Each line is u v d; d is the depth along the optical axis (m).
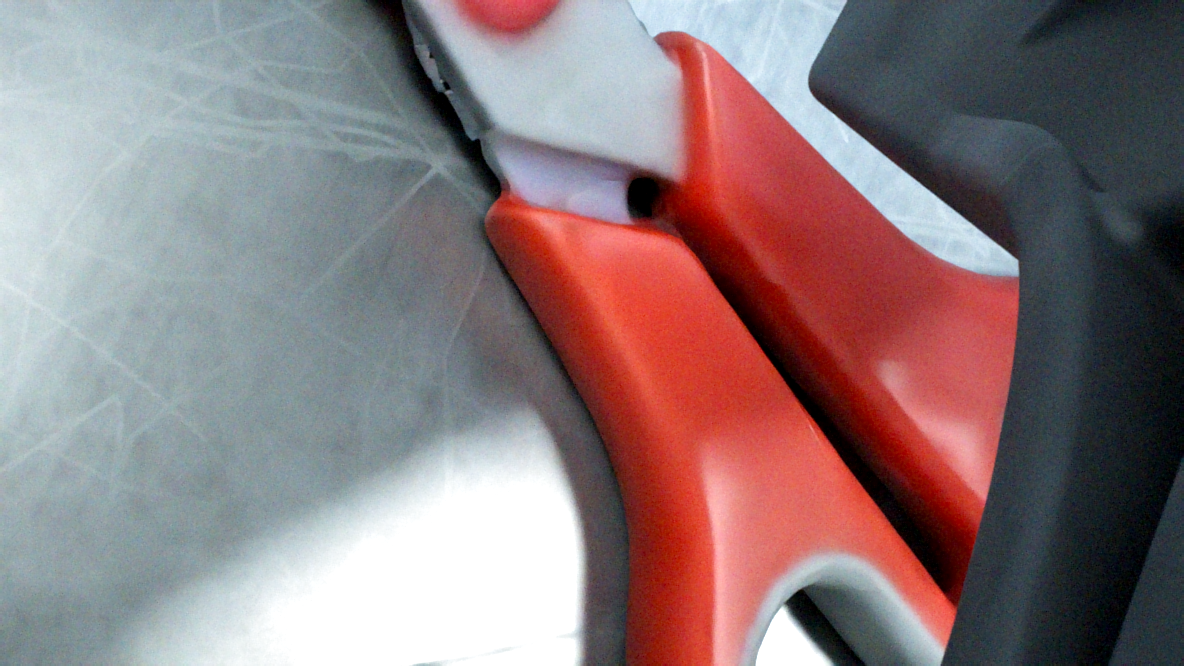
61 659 0.167
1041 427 0.076
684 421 0.186
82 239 0.168
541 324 0.188
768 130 0.190
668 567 0.189
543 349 0.191
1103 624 0.071
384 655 0.183
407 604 0.184
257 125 0.176
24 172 0.166
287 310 0.178
